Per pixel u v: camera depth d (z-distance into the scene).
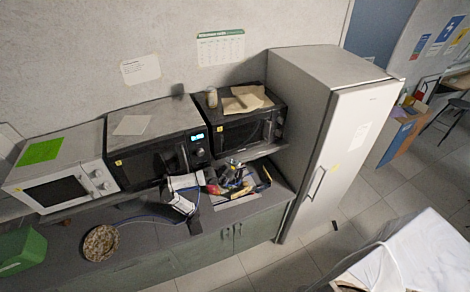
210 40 1.154
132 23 0.921
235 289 1.809
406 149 2.932
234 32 1.178
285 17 1.235
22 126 0.972
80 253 1.136
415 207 2.388
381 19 1.553
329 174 1.412
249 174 1.615
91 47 0.903
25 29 0.761
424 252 1.034
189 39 1.101
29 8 0.732
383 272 0.967
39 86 0.899
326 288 0.999
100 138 1.004
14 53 0.791
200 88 1.336
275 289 1.806
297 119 1.278
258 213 1.411
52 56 0.850
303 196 1.467
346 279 0.967
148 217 1.351
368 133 1.291
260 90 1.307
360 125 1.171
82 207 1.012
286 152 1.514
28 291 0.987
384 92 1.063
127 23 0.910
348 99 0.955
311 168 1.287
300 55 1.258
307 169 1.344
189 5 0.979
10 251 0.962
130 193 1.093
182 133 1.001
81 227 1.260
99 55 0.944
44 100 0.946
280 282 1.852
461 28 2.152
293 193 1.507
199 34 1.105
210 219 1.358
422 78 2.511
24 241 0.998
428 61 2.321
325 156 1.215
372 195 2.546
